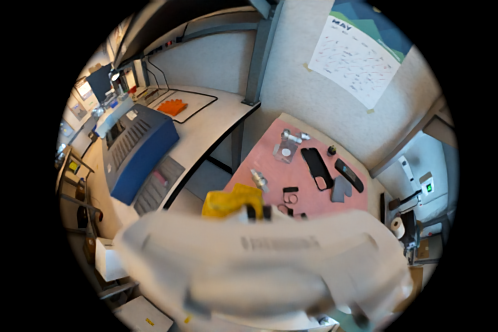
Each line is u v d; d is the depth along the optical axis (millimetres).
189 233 60
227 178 1050
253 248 54
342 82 257
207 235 62
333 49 163
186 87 538
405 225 214
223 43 281
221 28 172
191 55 353
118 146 164
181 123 359
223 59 366
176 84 584
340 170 361
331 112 386
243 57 339
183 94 485
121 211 167
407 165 210
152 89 547
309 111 440
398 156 229
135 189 201
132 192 190
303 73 315
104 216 491
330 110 382
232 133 629
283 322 105
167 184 253
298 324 94
